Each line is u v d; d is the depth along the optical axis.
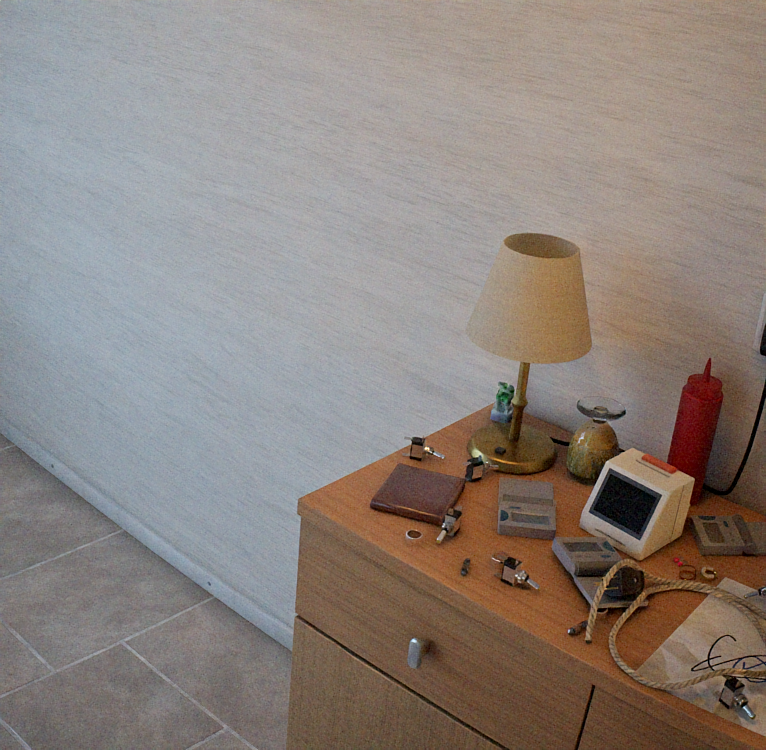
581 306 1.416
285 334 2.022
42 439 2.779
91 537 2.505
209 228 2.128
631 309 1.497
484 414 1.630
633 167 1.459
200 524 2.332
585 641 1.126
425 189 1.727
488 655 1.202
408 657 1.261
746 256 1.360
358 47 1.776
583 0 1.469
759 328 1.349
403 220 1.771
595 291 1.535
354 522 1.340
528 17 1.537
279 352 2.043
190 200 2.155
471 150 1.650
